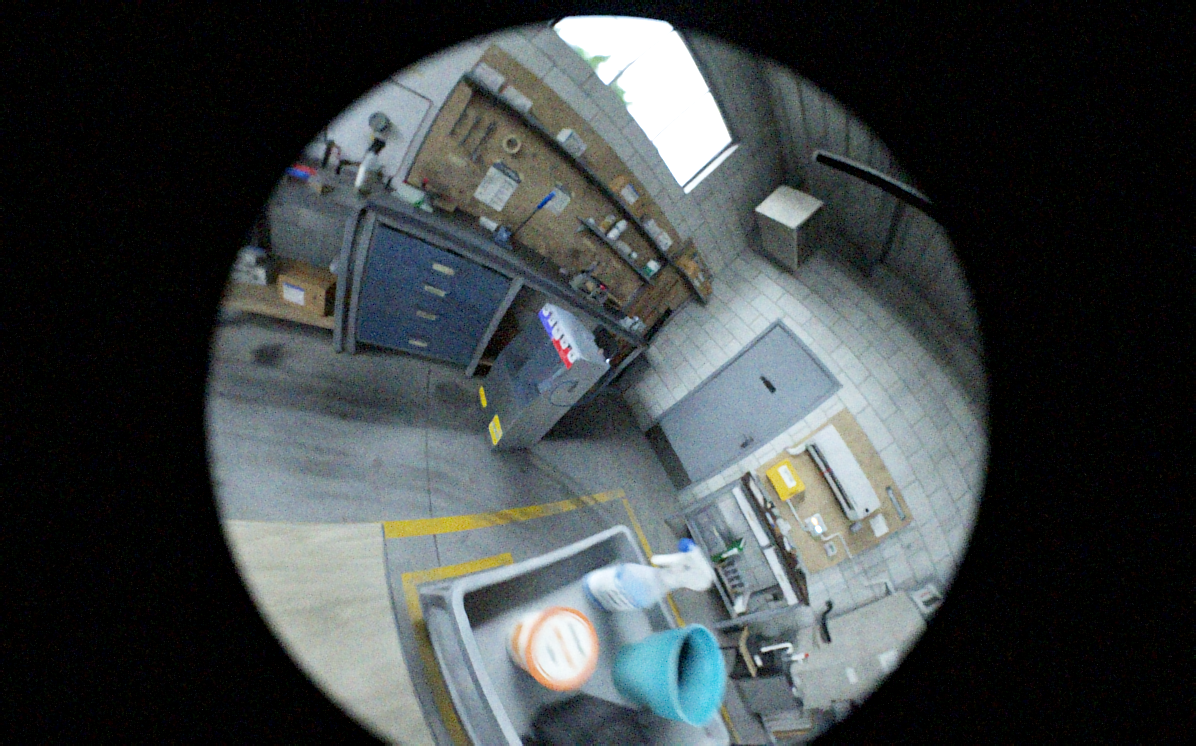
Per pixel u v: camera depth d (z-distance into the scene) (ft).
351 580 0.557
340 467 2.228
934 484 2.675
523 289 5.940
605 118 2.884
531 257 4.353
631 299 7.522
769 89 2.142
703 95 2.658
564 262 5.657
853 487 3.937
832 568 4.264
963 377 2.211
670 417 8.922
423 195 2.308
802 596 3.683
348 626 0.438
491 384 4.442
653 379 9.591
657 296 7.678
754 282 6.946
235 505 0.880
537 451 5.236
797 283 5.878
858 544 3.836
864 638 2.312
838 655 2.450
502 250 3.417
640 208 4.452
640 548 5.386
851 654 2.212
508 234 3.603
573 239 5.181
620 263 6.275
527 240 4.774
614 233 5.042
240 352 1.386
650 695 0.720
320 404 2.346
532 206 4.124
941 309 2.503
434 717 1.130
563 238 5.067
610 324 5.371
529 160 3.244
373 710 0.278
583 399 8.087
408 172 2.482
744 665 4.103
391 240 2.195
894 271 3.488
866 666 1.787
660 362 9.455
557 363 3.940
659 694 0.693
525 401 3.975
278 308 1.800
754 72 1.858
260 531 0.357
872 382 4.276
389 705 0.329
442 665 1.390
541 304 6.595
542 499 4.509
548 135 2.632
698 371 8.286
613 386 9.750
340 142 1.320
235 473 1.001
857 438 4.390
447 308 3.521
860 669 1.848
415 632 1.745
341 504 2.008
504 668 0.741
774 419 6.337
